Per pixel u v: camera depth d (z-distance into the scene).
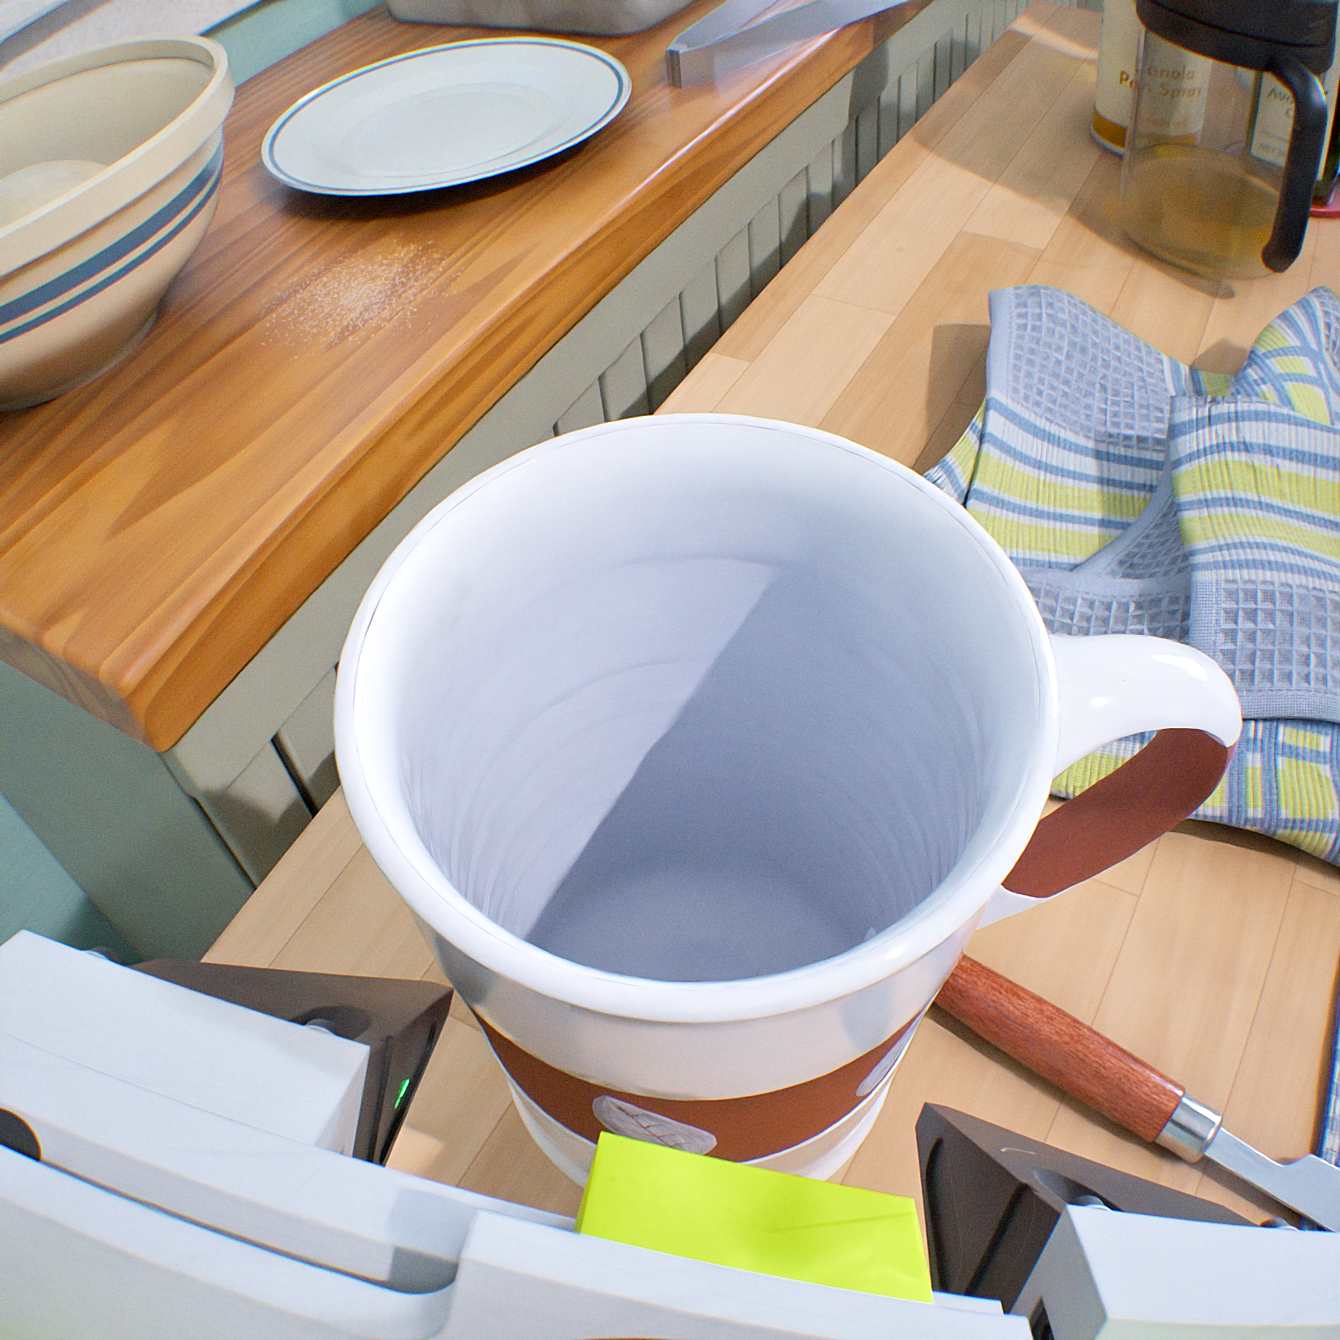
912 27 0.822
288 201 0.568
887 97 0.842
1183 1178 0.271
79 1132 0.092
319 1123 0.106
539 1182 0.287
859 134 0.819
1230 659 0.331
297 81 0.684
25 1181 0.085
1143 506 0.413
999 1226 0.139
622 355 0.633
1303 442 0.366
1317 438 0.365
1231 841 0.332
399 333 0.476
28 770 0.615
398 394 0.449
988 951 0.318
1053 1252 0.120
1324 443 0.364
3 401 0.463
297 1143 0.101
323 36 0.738
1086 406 0.442
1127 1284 0.108
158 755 0.443
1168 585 0.356
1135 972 0.309
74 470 0.441
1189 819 0.338
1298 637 0.326
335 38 0.731
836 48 0.676
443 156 0.566
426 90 0.623
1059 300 0.450
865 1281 0.087
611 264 0.544
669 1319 0.080
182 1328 0.083
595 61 0.605
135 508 0.421
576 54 0.614
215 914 0.603
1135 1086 0.272
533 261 0.503
